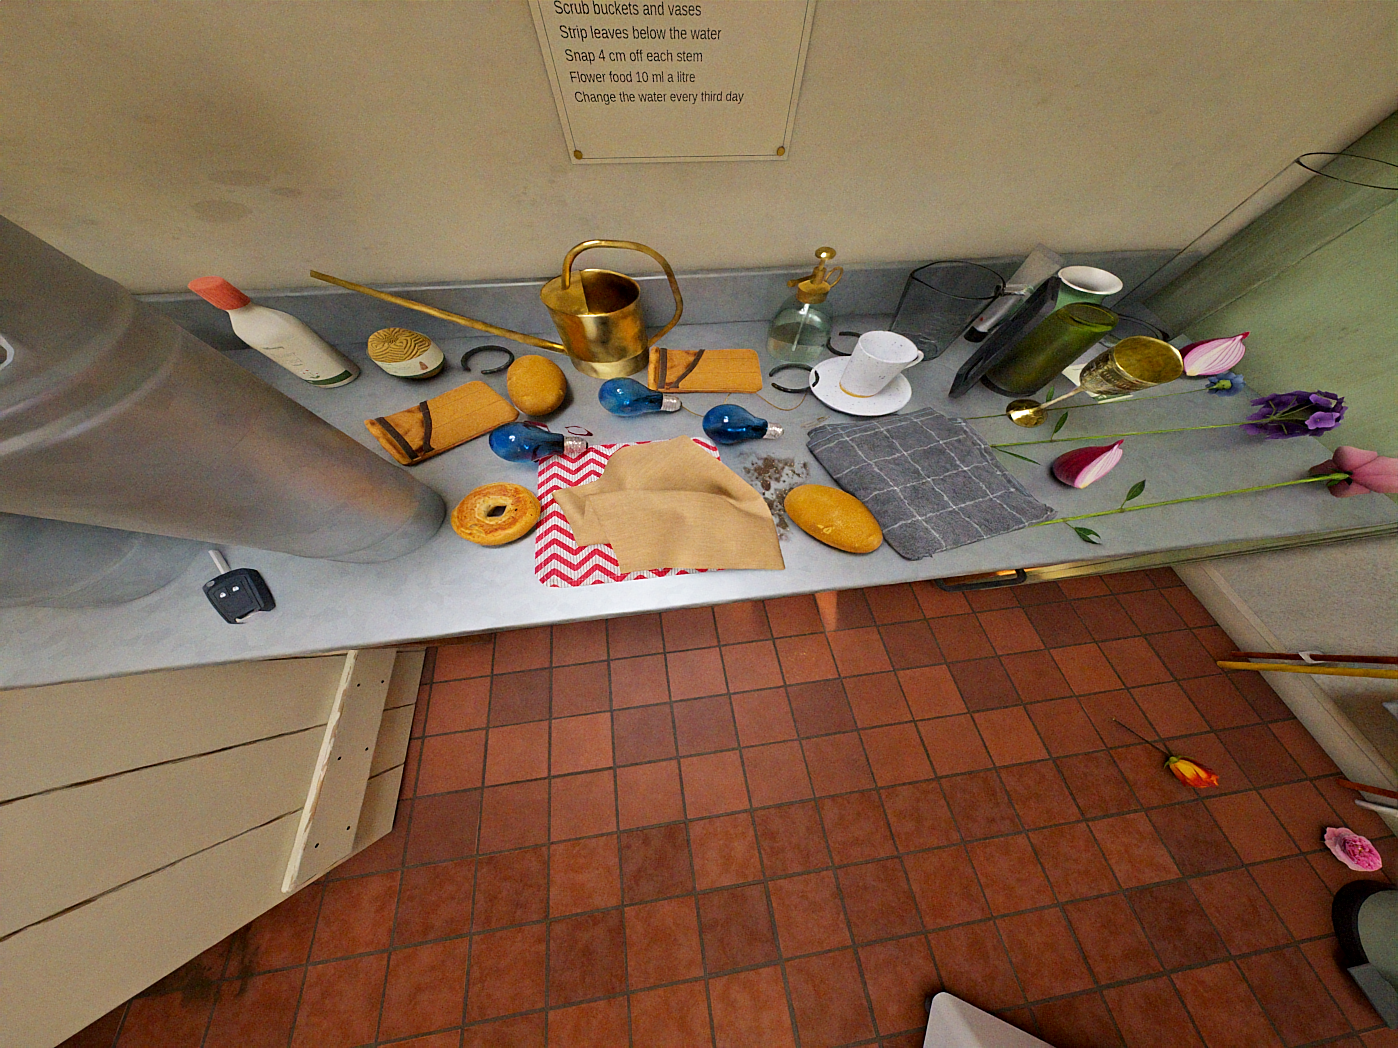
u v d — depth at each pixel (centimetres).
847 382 50.7
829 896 87.8
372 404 50.2
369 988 79.0
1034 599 124.5
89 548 32.1
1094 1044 77.8
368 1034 75.9
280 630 35.8
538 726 103.0
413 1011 77.6
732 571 39.9
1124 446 50.0
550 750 100.5
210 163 36.3
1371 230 47.0
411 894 86.1
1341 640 99.6
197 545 39.5
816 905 86.9
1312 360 52.8
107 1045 74.4
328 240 43.9
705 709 106.1
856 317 62.4
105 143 34.2
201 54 30.1
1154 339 38.6
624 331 46.5
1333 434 52.1
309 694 76.6
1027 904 88.0
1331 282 50.3
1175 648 117.8
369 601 37.4
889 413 51.8
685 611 119.6
